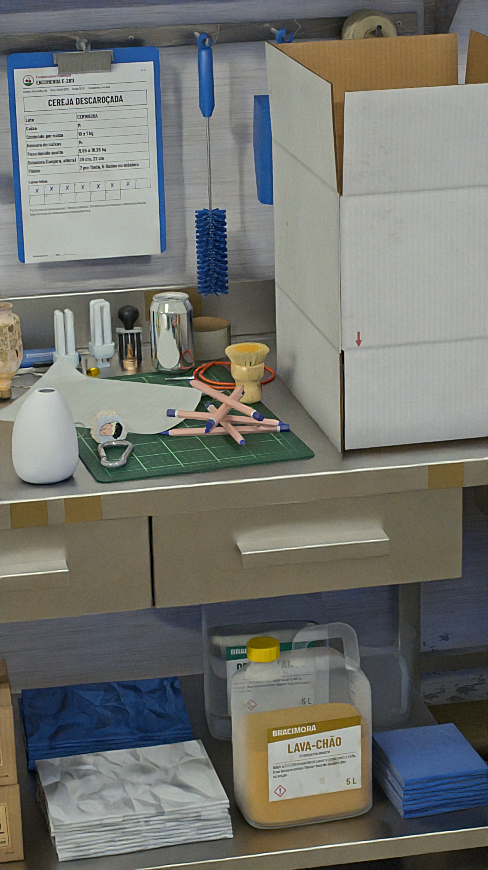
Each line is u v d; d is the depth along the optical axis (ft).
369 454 9.868
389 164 9.488
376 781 10.905
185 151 11.422
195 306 11.563
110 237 11.288
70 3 11.076
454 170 9.564
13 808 10.166
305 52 10.607
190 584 9.800
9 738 10.043
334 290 9.718
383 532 9.862
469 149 9.537
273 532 9.800
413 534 9.935
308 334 10.285
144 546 9.702
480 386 9.912
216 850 10.301
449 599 12.509
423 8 11.432
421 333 9.775
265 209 11.599
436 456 9.781
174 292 11.080
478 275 9.749
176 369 11.009
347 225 9.550
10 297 11.368
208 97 11.031
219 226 11.201
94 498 9.454
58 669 12.177
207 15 11.227
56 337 11.029
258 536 9.792
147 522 9.672
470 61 10.695
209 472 9.697
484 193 9.636
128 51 11.020
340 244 9.574
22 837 10.228
